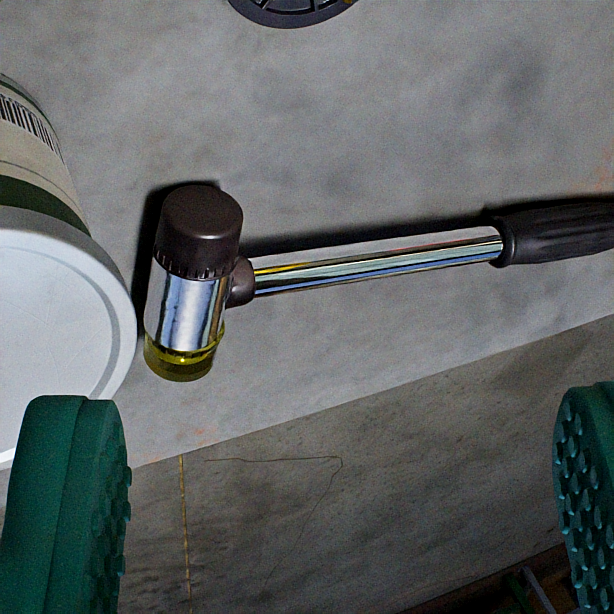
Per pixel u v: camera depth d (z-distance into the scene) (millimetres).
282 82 317
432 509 2804
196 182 335
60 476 102
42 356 246
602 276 500
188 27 286
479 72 351
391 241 380
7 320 231
